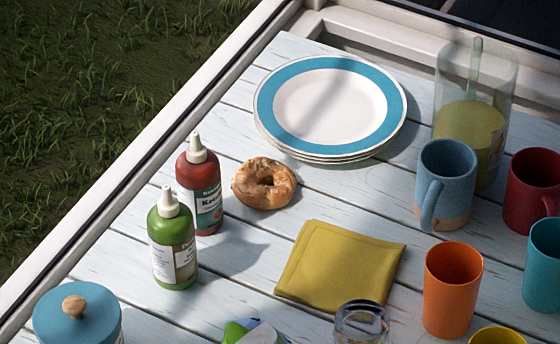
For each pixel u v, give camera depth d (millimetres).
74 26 3229
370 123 1846
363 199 1764
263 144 1843
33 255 1851
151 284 1656
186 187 1648
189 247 1599
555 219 1582
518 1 3299
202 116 2055
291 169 1807
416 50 2187
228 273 1669
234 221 1735
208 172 1636
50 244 1867
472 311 1568
